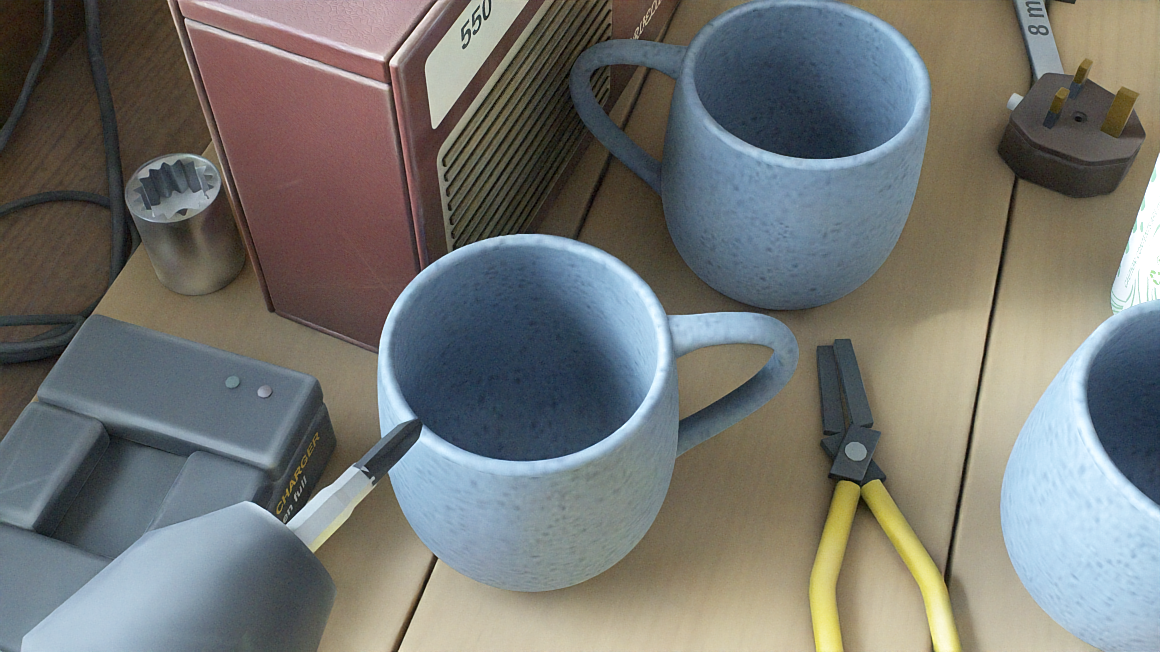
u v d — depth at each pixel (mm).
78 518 420
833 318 507
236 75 396
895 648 427
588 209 547
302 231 449
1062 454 375
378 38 366
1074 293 515
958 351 498
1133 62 596
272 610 213
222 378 435
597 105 494
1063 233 534
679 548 448
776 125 528
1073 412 371
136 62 645
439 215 426
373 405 482
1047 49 592
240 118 412
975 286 517
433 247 431
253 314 507
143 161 605
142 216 477
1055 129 536
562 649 426
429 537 403
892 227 465
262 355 495
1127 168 538
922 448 472
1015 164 549
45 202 589
